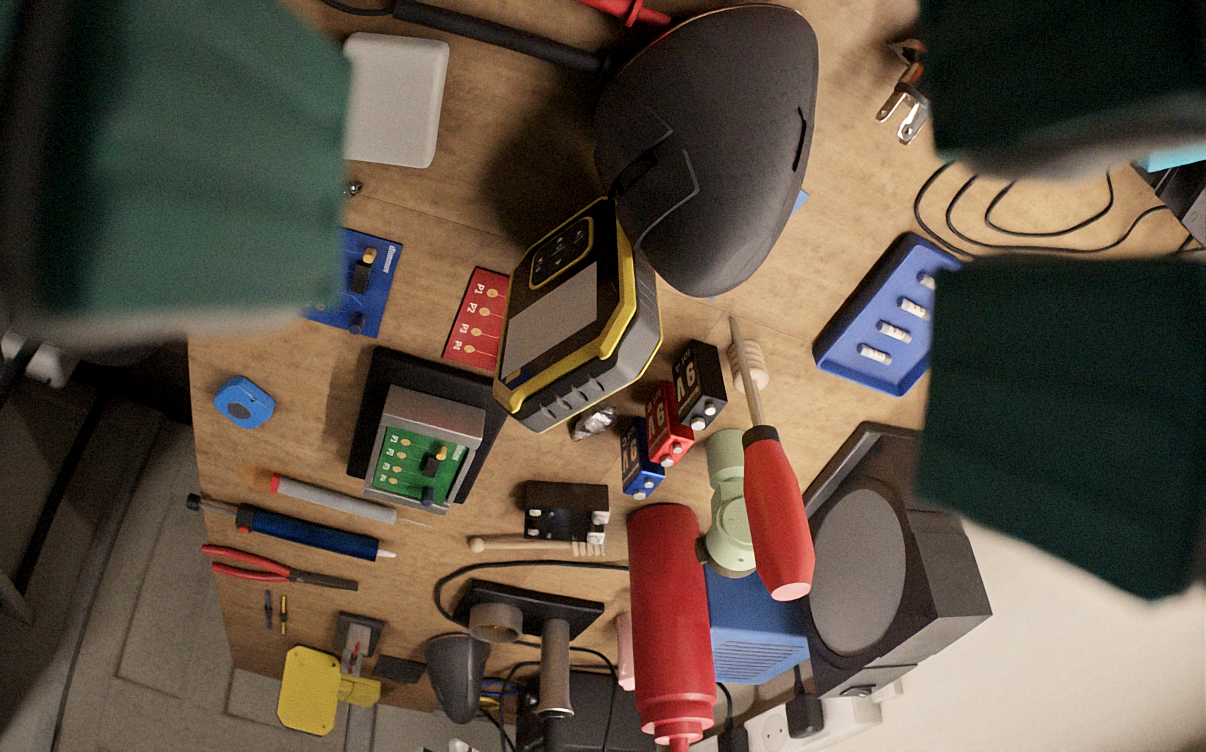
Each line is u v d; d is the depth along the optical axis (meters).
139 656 1.255
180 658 1.312
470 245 0.336
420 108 0.264
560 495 0.472
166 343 1.518
